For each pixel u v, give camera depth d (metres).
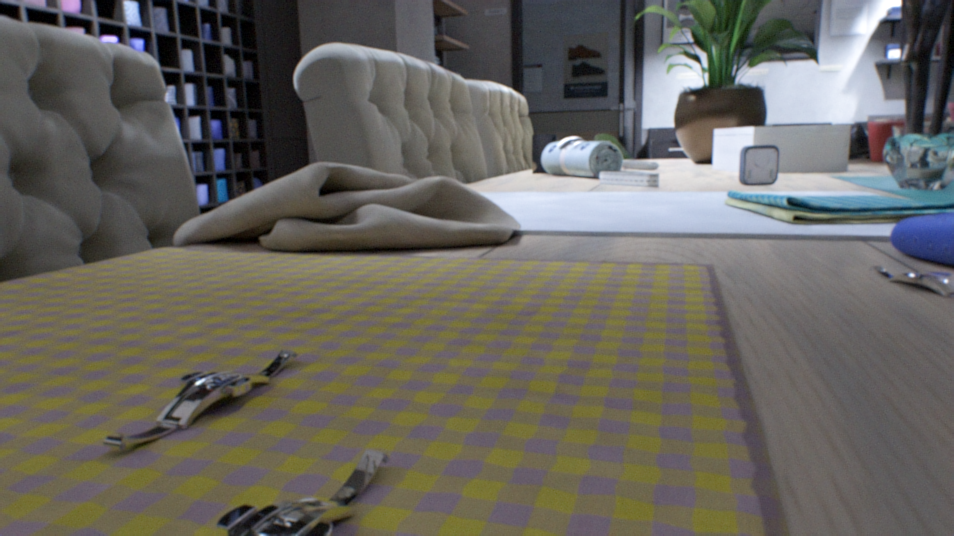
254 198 0.470
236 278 0.370
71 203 0.751
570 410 0.178
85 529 0.127
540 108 7.539
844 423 0.168
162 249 0.468
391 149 0.950
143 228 0.848
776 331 0.247
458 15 5.534
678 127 1.698
